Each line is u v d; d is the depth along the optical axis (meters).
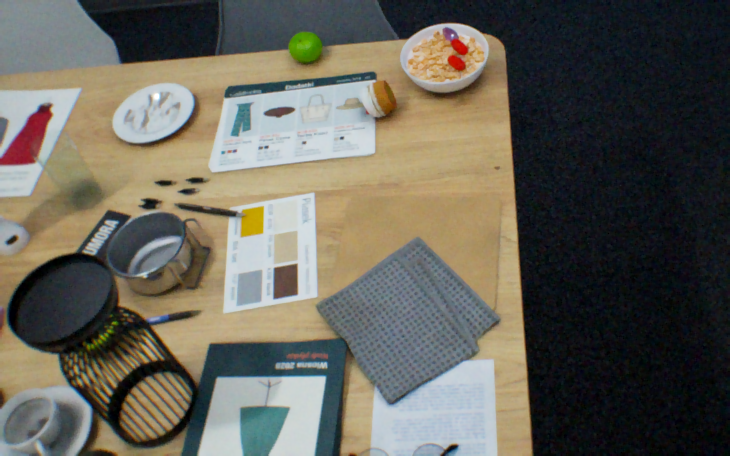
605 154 2.323
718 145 2.292
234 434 1.098
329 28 1.767
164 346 1.091
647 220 2.153
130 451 1.117
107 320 0.938
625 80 2.512
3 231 1.358
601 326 1.963
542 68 2.596
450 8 2.862
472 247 1.268
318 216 1.353
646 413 1.807
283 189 1.403
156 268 1.233
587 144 2.357
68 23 1.869
